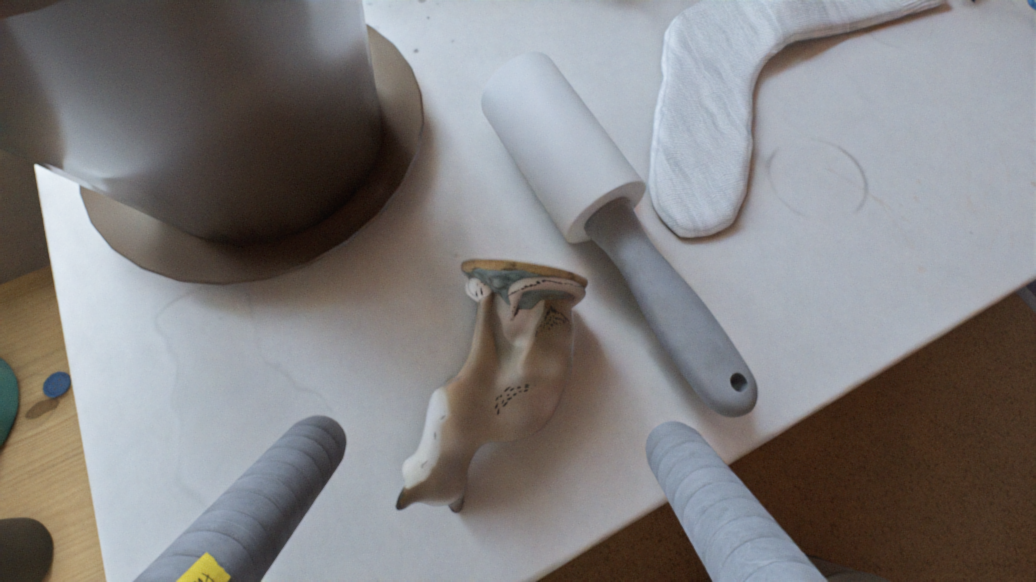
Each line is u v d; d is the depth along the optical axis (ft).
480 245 0.927
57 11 0.387
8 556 1.231
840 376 0.838
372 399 0.821
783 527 3.562
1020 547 3.520
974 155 1.006
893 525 3.569
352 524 0.752
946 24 1.141
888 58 1.102
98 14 0.406
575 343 0.858
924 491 3.654
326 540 0.744
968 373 3.981
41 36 0.401
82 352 0.849
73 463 1.440
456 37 1.121
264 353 0.849
